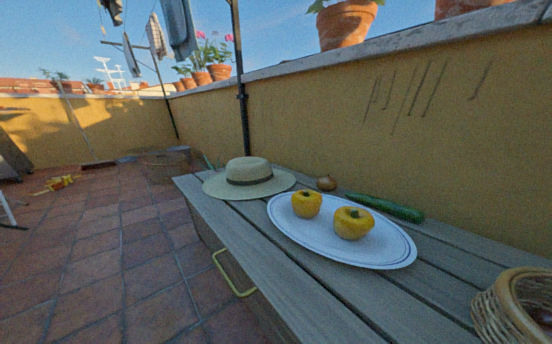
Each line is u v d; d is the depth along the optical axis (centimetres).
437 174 49.1
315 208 44.9
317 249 35.7
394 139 54.2
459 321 25.8
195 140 221.9
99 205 134.0
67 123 216.5
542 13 30.0
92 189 160.9
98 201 139.8
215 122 154.3
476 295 28.1
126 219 116.6
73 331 58.1
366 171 64.6
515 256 36.0
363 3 56.1
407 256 33.7
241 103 106.5
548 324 23.3
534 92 33.6
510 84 35.3
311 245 36.9
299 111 78.7
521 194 39.1
